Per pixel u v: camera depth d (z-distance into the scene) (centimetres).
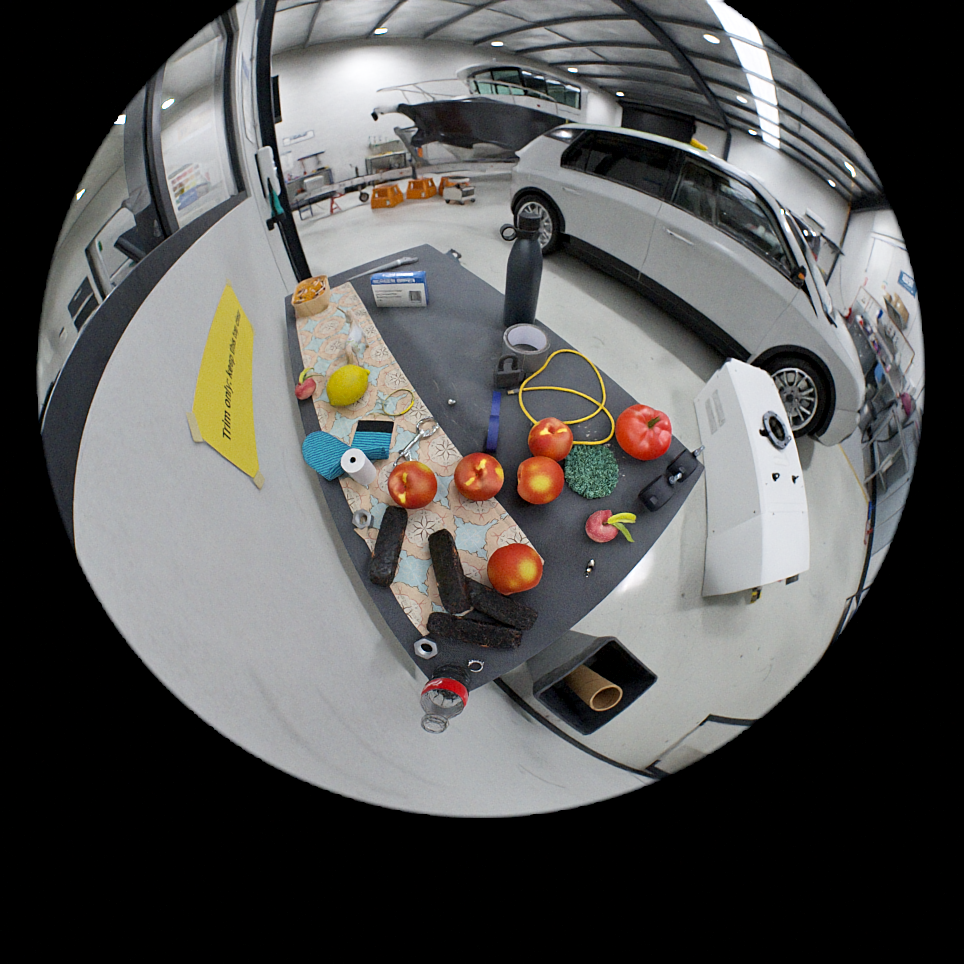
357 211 428.9
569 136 169.1
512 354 50.0
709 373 161.3
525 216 48.0
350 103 438.1
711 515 92.4
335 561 36.9
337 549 41.3
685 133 655.8
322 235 348.3
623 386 153.7
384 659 24.2
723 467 96.6
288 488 37.0
